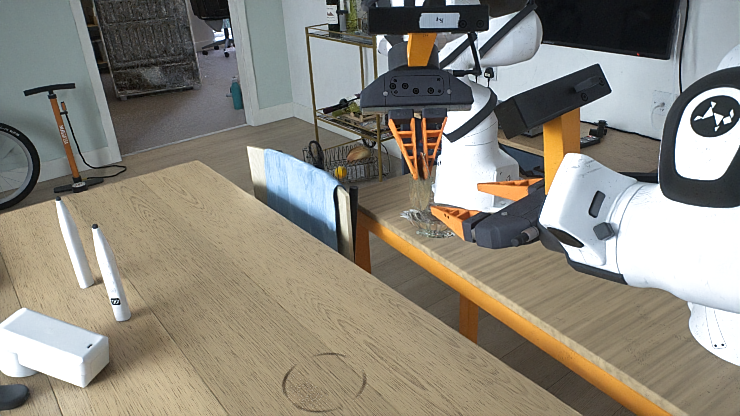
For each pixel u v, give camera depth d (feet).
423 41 2.072
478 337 6.379
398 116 2.250
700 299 1.378
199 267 3.303
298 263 3.285
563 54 7.804
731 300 1.308
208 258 3.390
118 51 16.136
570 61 7.752
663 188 1.415
